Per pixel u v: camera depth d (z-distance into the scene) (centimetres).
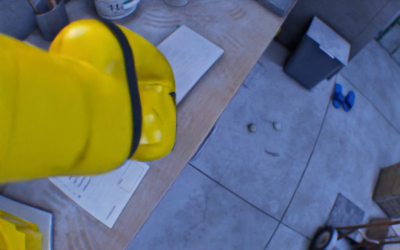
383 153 166.6
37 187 38.4
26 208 34.8
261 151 145.0
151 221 117.8
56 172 11.5
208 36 60.4
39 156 9.2
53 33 49.1
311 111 164.7
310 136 156.2
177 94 50.6
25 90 7.8
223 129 145.9
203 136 49.7
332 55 129.8
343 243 129.0
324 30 137.7
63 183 40.0
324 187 143.3
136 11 59.9
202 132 50.0
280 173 141.7
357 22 124.6
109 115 14.2
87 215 39.0
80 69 12.8
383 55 229.0
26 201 36.6
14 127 7.3
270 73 170.1
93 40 14.3
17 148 7.7
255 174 138.6
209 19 63.1
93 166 14.3
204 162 136.0
